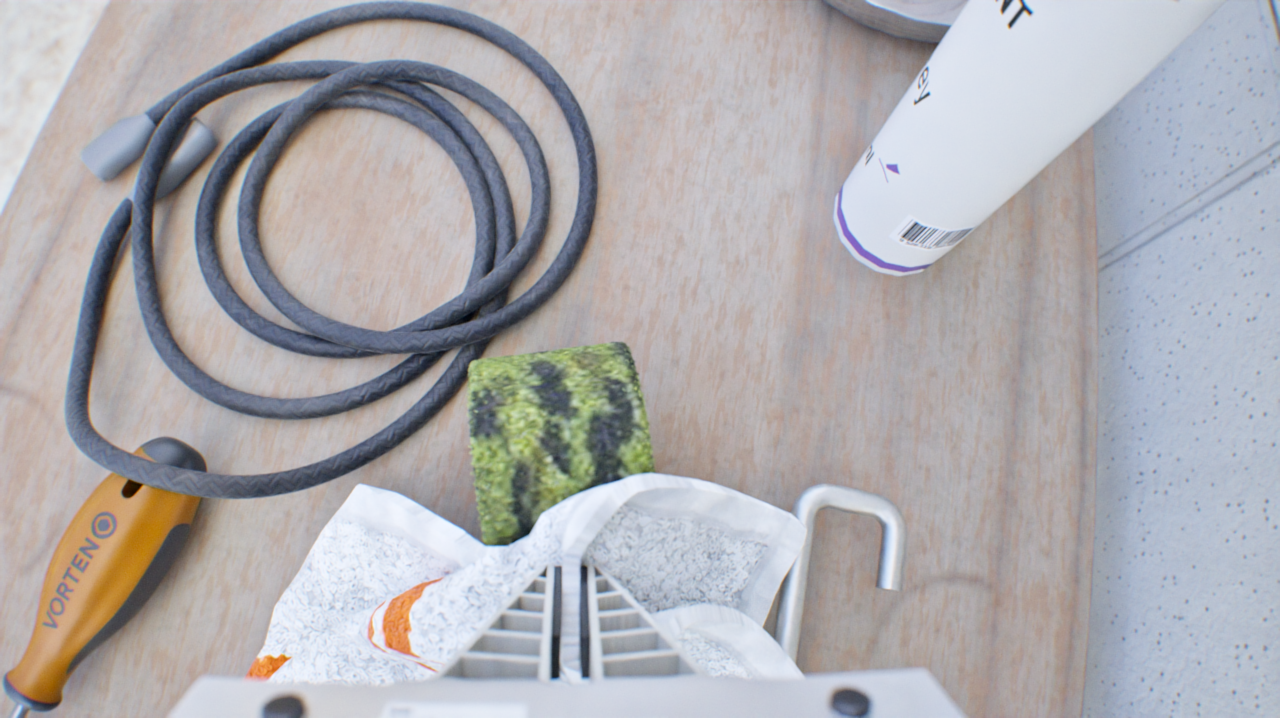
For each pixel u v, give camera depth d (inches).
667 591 7.87
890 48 12.29
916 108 8.44
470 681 4.70
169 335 9.71
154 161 9.78
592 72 11.65
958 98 7.64
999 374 10.79
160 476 8.09
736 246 11.01
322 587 8.47
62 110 10.76
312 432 9.75
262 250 10.21
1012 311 11.10
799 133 11.65
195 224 10.14
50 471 9.28
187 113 10.12
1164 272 11.14
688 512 7.43
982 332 10.96
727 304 10.74
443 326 9.82
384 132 11.06
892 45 12.31
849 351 10.69
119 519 8.06
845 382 10.56
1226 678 8.26
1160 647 9.56
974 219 9.33
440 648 6.79
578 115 11.06
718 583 8.26
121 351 9.81
